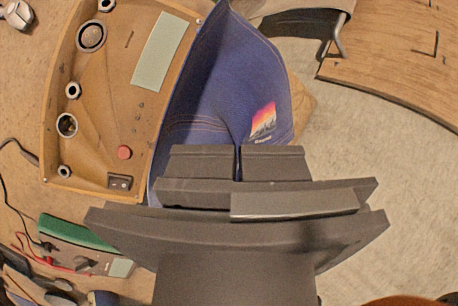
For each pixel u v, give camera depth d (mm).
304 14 293
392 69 166
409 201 133
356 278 150
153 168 140
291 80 226
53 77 71
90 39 76
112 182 120
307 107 267
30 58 70
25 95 81
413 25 124
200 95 174
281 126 193
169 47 105
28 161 101
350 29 229
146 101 116
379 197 169
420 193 123
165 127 133
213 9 97
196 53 122
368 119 205
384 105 187
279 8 299
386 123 182
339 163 227
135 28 89
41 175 87
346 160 220
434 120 120
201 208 58
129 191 137
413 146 144
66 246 125
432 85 113
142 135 125
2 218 79
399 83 157
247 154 67
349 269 163
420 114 139
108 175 119
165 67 111
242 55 168
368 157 195
